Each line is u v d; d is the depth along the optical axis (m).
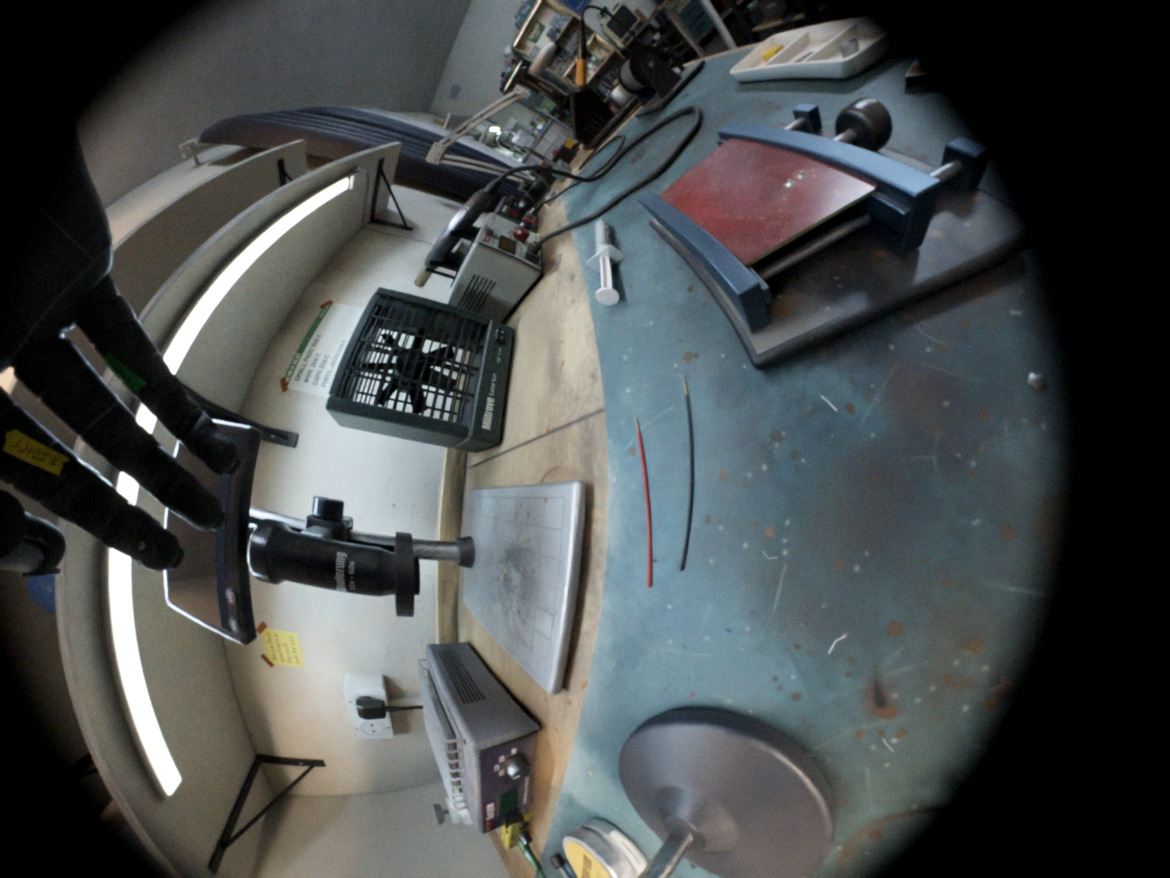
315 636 0.204
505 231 0.242
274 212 0.098
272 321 0.223
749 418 0.063
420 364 0.254
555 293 0.224
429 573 0.340
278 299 0.213
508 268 0.245
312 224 0.185
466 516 0.339
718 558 0.065
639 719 0.058
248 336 0.176
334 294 0.320
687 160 0.060
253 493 0.207
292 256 0.189
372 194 0.288
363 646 0.243
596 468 0.142
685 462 0.089
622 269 0.134
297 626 0.193
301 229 0.169
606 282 0.135
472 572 0.253
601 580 0.118
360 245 0.356
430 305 0.239
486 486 0.290
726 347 0.072
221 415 0.157
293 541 0.099
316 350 0.297
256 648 0.133
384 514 0.326
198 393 0.107
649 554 0.093
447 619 0.306
